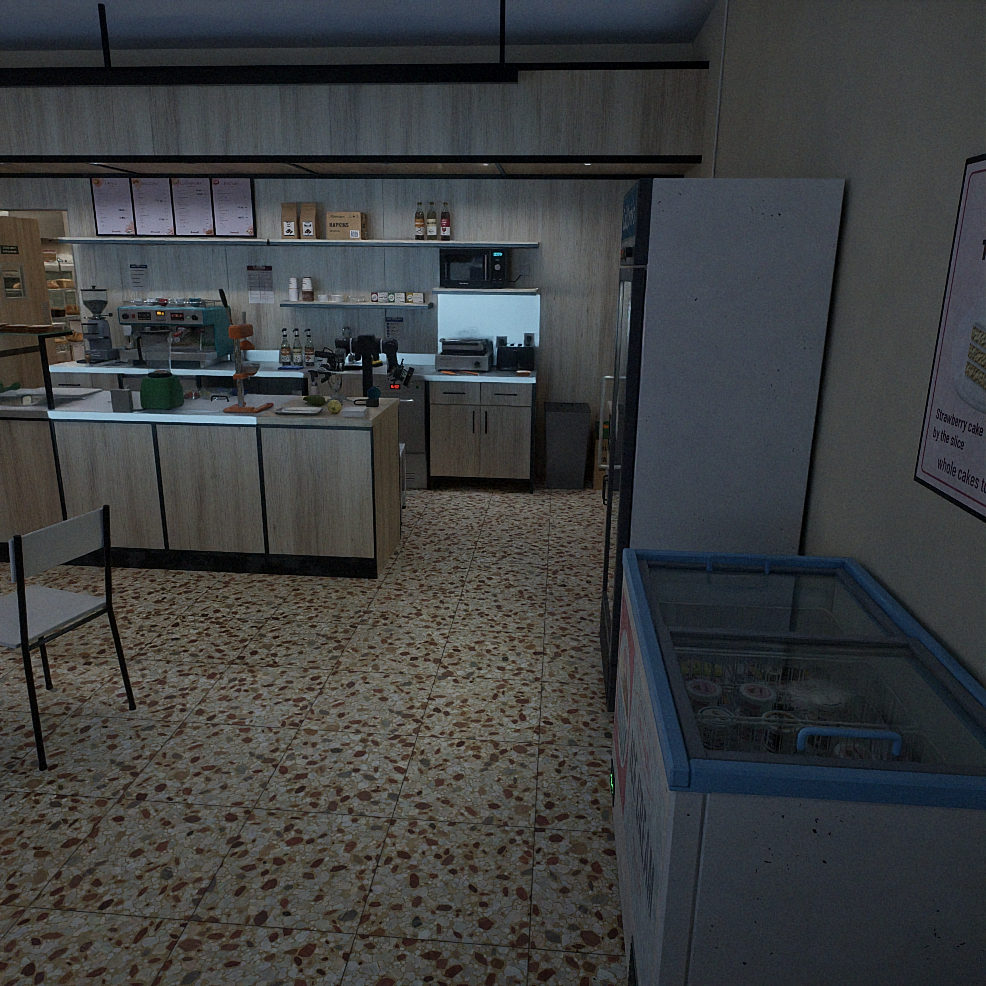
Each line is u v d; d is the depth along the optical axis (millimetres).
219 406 4380
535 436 6221
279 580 4316
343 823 2440
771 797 1292
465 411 5877
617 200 5969
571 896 2167
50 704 3078
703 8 4900
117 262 6432
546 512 5574
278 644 3587
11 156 5502
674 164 5300
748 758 1319
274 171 5964
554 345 6305
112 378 6050
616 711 2362
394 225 6162
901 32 2101
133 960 1952
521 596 4143
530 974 1926
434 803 2536
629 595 2063
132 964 1941
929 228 1901
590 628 3784
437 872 2247
